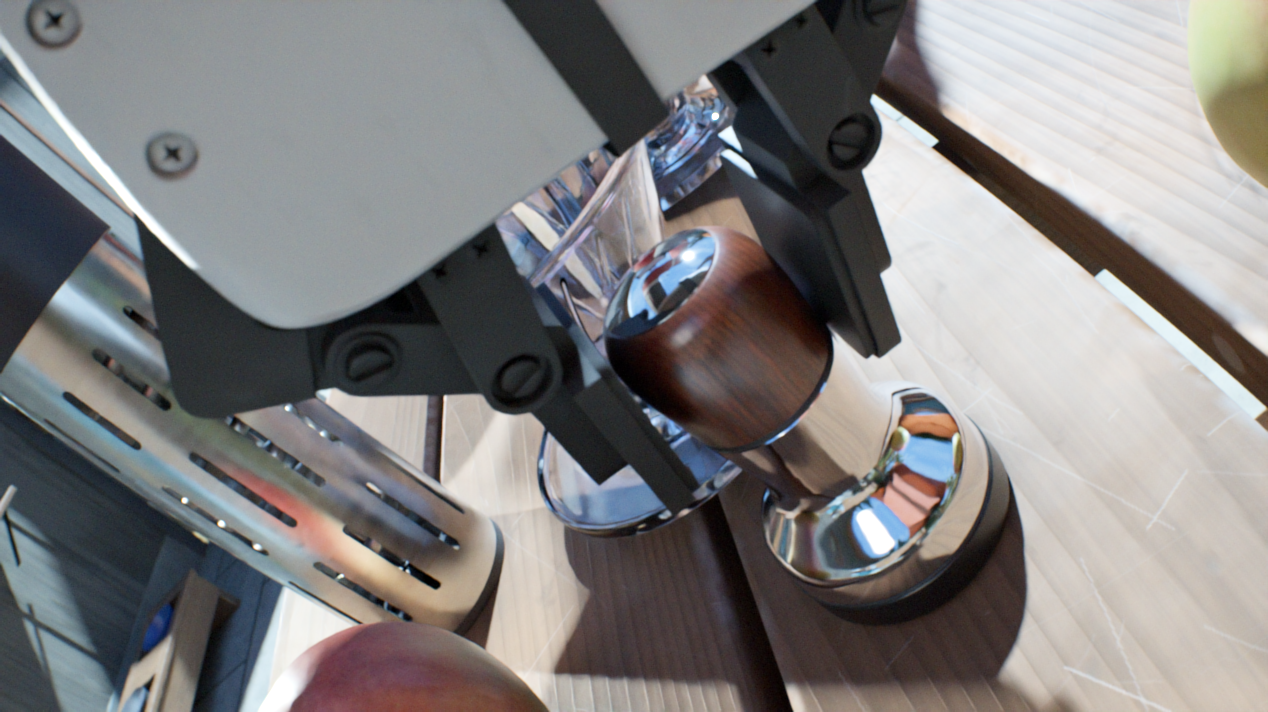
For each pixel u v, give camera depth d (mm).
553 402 138
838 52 119
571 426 142
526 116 94
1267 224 178
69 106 71
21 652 2192
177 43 71
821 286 154
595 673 235
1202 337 200
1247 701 124
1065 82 260
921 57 330
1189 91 220
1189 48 159
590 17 89
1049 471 182
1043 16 292
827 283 150
